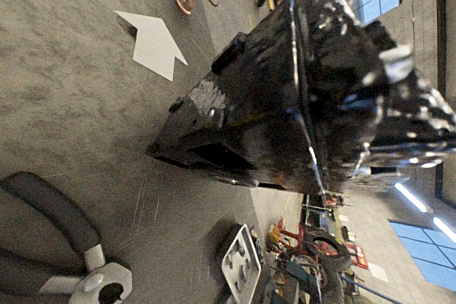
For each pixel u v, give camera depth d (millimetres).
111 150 153
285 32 52
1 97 100
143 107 188
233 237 285
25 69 111
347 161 51
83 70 141
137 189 170
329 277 2155
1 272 85
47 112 118
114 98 161
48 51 122
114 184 152
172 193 209
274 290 433
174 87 234
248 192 409
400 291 2657
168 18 239
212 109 57
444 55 3697
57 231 115
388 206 4803
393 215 4393
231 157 129
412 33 3973
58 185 119
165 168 204
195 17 300
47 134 117
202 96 102
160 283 179
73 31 137
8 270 88
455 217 3739
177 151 105
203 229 250
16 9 109
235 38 90
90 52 147
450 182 4116
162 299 178
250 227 395
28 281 93
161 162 200
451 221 3668
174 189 212
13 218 99
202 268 238
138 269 161
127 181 163
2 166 98
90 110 142
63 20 132
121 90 168
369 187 88
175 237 204
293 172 84
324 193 6078
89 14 149
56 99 123
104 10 161
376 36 63
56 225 109
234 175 133
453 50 3476
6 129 101
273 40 56
